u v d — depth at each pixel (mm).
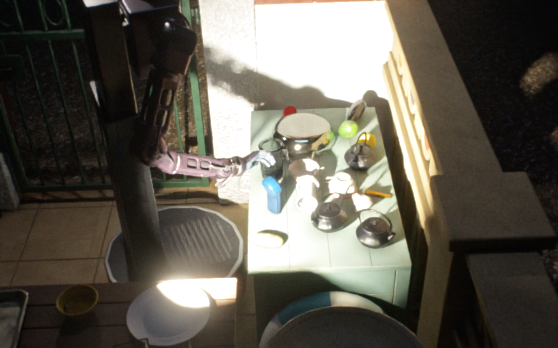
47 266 2957
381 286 2251
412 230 2680
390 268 2180
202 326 1714
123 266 2598
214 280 1859
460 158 1857
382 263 2182
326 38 2758
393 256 2205
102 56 1982
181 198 3285
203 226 2759
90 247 3041
